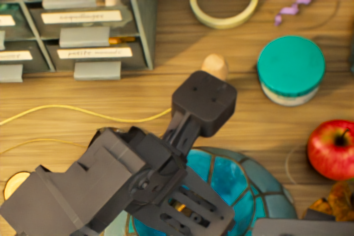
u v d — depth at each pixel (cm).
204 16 106.1
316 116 99.0
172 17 108.5
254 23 105.5
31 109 108.0
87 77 104.8
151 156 67.7
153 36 105.9
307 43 97.7
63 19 96.4
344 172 91.1
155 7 107.7
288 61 97.4
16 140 107.1
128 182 62.6
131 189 63.4
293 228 49.6
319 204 63.8
